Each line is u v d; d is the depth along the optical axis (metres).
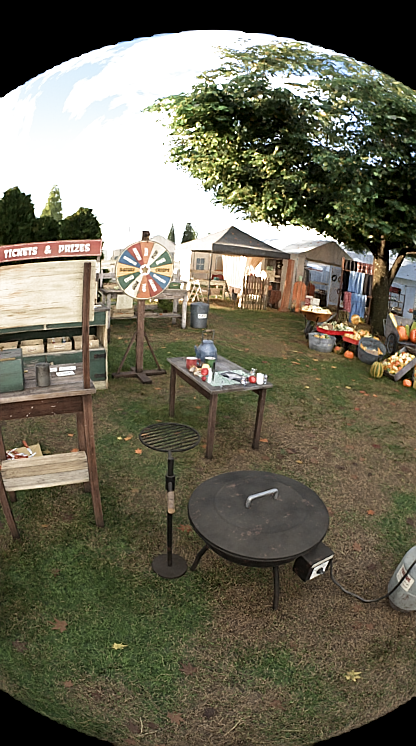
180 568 1.619
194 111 5.758
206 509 1.410
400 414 3.827
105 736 0.539
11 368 1.390
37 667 0.862
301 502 1.471
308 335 7.347
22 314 1.304
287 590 1.507
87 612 1.263
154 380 4.237
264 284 11.800
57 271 1.314
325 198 9.654
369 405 4.020
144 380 4.108
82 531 1.780
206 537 1.274
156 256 3.880
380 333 9.742
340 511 2.137
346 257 13.265
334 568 1.651
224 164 8.078
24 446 2.533
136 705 0.816
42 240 8.320
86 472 1.814
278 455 2.798
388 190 5.801
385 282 9.305
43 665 0.890
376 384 4.830
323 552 1.342
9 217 7.117
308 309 7.412
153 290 4.020
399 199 6.183
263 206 8.635
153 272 3.938
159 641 1.182
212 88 4.925
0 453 1.768
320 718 0.721
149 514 1.989
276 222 10.046
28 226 7.874
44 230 8.186
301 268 12.430
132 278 3.849
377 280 9.389
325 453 2.866
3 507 1.516
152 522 1.928
